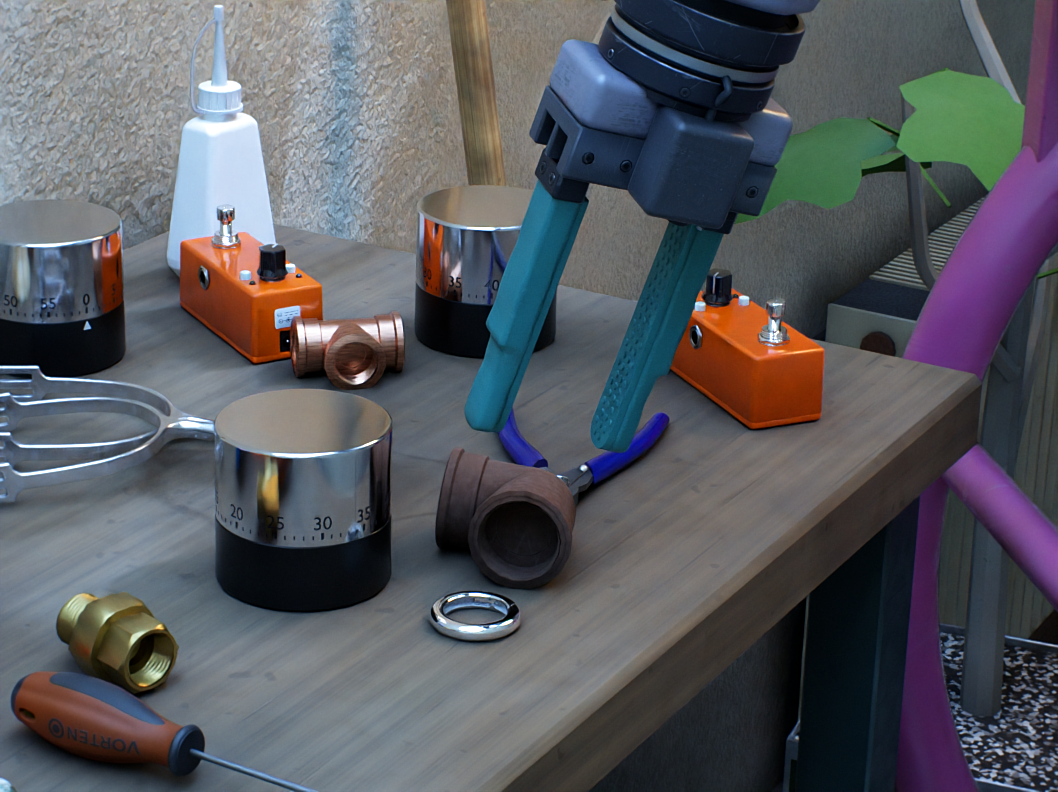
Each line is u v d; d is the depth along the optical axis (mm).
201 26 1533
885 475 1239
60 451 1188
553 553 1104
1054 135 1506
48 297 1278
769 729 2552
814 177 1792
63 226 1294
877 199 2515
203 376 1303
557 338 1365
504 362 1005
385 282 1435
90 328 1292
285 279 1327
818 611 1355
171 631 1053
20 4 1391
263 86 1599
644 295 1027
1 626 1053
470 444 1235
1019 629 2762
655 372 1028
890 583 1338
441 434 1245
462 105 1643
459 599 1078
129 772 952
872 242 2527
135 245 1520
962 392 1318
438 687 1017
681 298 1016
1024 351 1949
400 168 1755
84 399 1227
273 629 1057
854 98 2415
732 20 944
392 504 1170
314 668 1028
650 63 950
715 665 1106
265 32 1589
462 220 1320
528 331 1001
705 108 955
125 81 1482
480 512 1089
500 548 1107
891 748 1393
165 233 1500
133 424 1245
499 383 1009
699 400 1293
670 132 947
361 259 1469
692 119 952
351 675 1024
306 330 1296
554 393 1296
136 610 1007
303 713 995
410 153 1762
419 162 1774
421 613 1074
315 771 956
